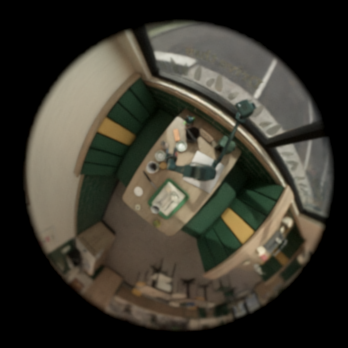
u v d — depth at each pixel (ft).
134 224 5.646
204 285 5.884
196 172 1.175
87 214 3.702
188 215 2.736
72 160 1.779
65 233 2.140
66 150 1.424
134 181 2.786
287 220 2.150
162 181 2.713
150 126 3.559
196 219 3.697
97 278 4.241
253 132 1.648
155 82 1.876
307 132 0.490
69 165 1.734
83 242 3.184
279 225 2.480
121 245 6.016
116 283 5.236
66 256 2.080
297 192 1.571
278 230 2.498
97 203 4.303
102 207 5.084
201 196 2.660
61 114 0.793
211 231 3.303
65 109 0.818
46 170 0.950
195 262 5.584
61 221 1.851
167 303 6.136
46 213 1.065
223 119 1.883
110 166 3.278
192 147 2.572
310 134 0.450
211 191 2.626
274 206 1.710
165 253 5.682
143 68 1.398
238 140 2.139
